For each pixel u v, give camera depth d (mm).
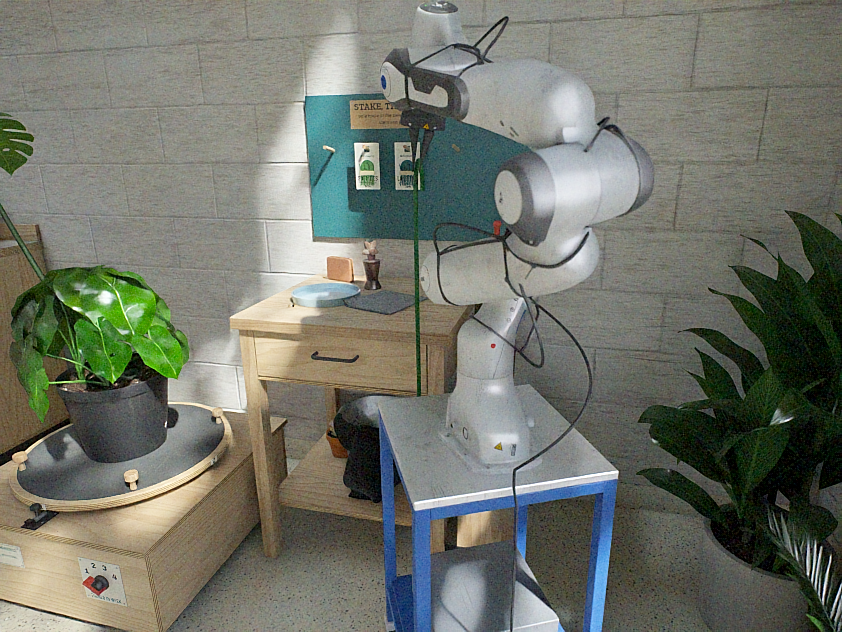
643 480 1979
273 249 2095
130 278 1597
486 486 951
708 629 1511
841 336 1240
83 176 2222
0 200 2367
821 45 1488
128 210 2213
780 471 1375
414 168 1257
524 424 1024
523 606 1191
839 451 1305
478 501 941
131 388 1577
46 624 1549
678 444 1364
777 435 1267
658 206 1706
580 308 1859
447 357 1466
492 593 1226
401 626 1286
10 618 1570
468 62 945
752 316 1318
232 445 1830
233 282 2183
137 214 2207
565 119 694
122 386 1601
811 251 1279
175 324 2316
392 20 1750
